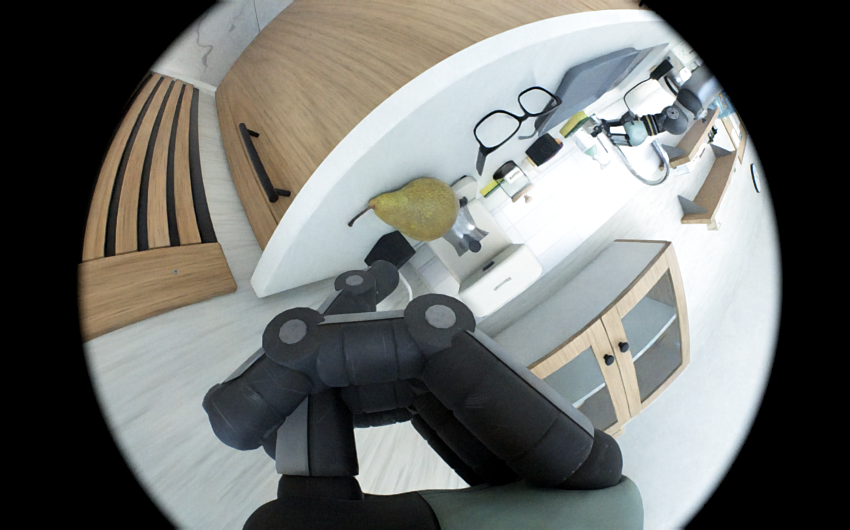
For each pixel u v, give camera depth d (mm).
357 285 84
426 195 193
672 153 327
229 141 198
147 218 65
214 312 128
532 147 398
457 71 96
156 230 76
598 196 559
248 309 169
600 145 504
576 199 586
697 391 364
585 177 557
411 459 210
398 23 114
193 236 123
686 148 257
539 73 121
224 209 189
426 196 193
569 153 551
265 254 162
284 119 169
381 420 65
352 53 135
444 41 116
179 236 107
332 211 163
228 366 116
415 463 208
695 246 436
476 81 108
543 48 81
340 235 216
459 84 104
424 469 209
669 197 450
